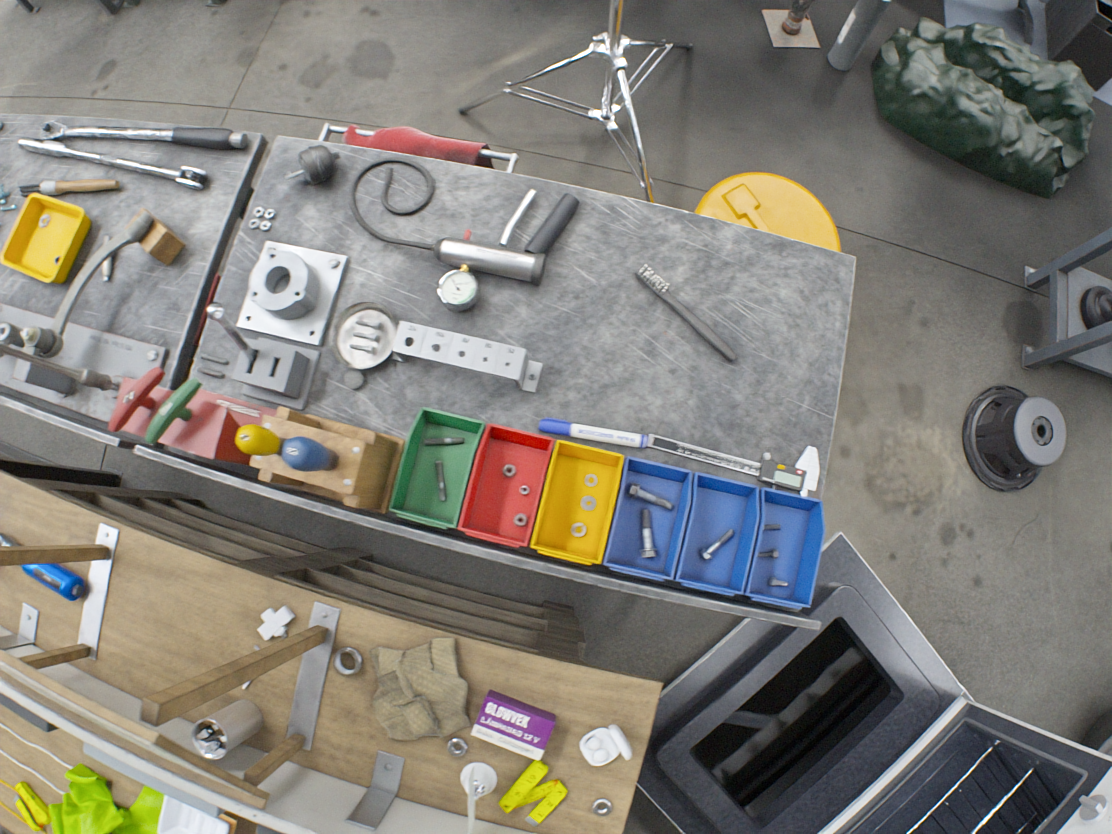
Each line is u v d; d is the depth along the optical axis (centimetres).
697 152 186.9
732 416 84.3
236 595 87.9
